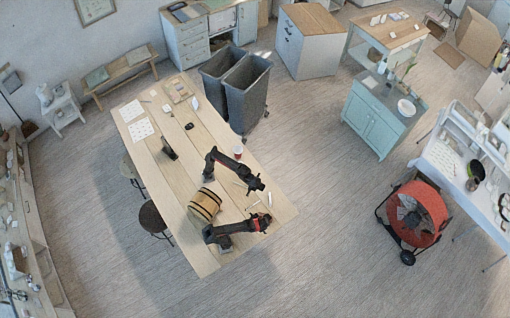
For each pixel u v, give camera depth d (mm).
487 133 2265
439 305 2259
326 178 3028
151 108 2499
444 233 2695
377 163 3143
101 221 2666
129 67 3231
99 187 2862
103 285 2319
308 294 2408
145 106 2511
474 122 2351
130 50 3388
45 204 2691
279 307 2342
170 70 3794
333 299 2379
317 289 2433
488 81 3423
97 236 2577
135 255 2519
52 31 2343
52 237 2500
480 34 4041
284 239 2683
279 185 2971
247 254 2598
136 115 2455
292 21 3223
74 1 2263
